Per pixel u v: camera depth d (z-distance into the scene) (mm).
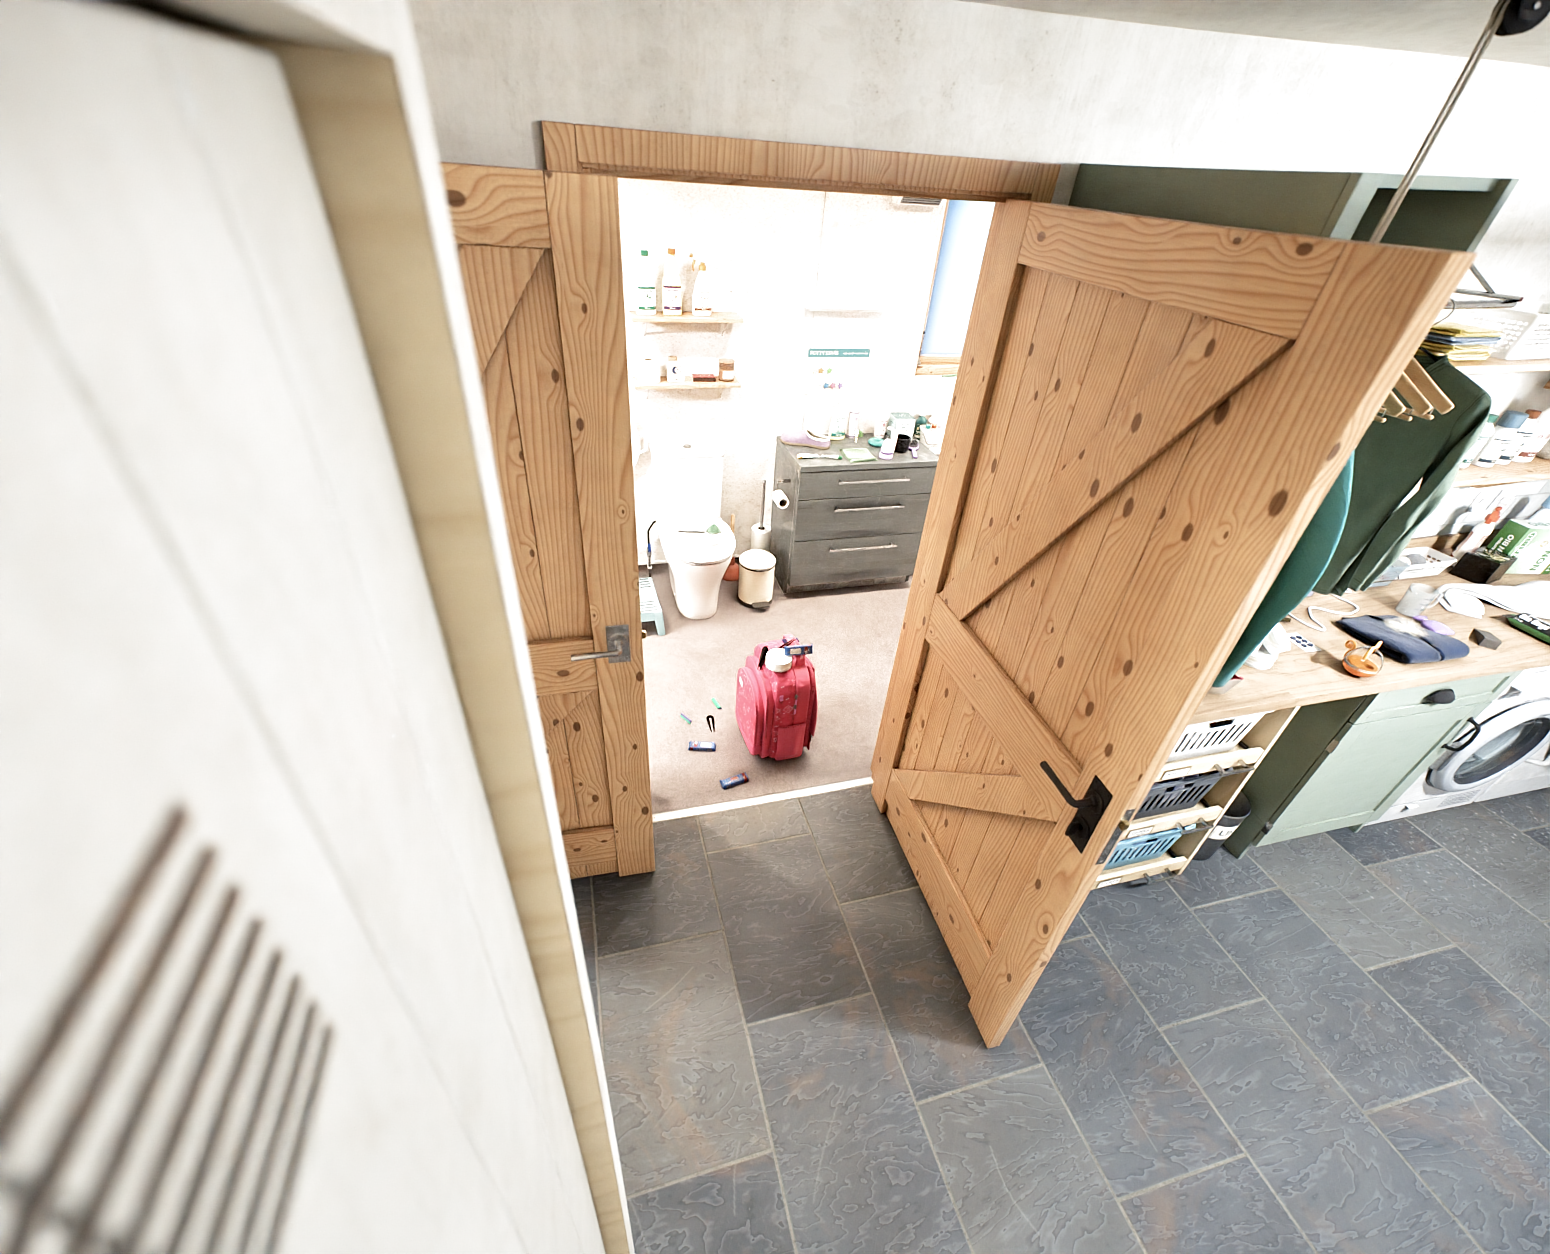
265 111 230
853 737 2954
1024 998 1777
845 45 1294
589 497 1497
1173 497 1171
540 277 1249
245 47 223
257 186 215
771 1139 1733
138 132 157
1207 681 1138
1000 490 1680
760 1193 1643
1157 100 1503
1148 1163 1752
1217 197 1228
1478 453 2272
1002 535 1657
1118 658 1331
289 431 215
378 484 304
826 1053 1904
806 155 1367
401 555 329
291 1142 174
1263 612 1585
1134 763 1284
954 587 1911
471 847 416
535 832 523
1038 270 1470
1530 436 2257
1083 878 1458
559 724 1882
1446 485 1692
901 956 2152
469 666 421
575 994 674
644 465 3575
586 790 2058
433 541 369
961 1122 1791
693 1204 1618
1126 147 1541
